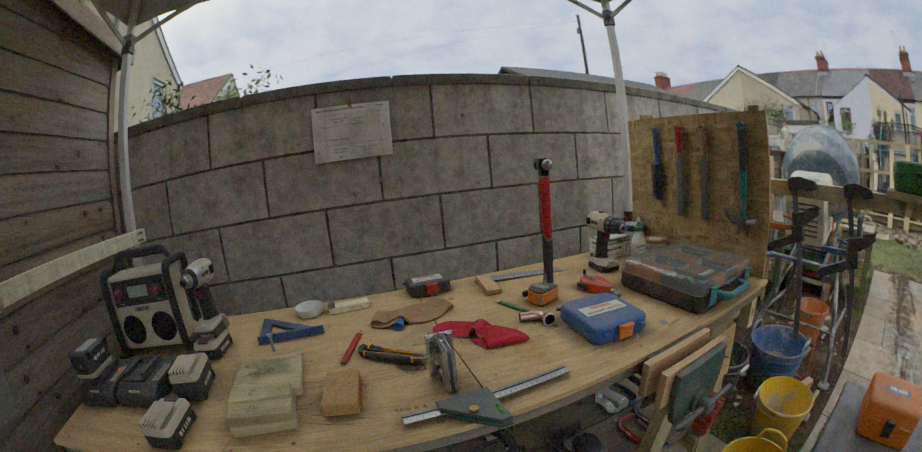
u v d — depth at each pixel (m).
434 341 0.611
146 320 0.646
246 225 1.183
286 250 1.250
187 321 0.744
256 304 1.238
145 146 0.973
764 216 0.767
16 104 0.273
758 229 0.795
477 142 1.421
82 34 0.517
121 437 0.336
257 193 1.180
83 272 0.673
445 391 0.577
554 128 1.522
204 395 0.515
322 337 0.812
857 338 1.163
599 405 1.174
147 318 0.648
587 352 0.644
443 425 0.486
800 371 1.235
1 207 0.267
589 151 1.603
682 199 1.071
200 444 0.391
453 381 0.577
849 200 0.475
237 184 1.147
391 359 0.681
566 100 1.520
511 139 1.465
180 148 1.037
